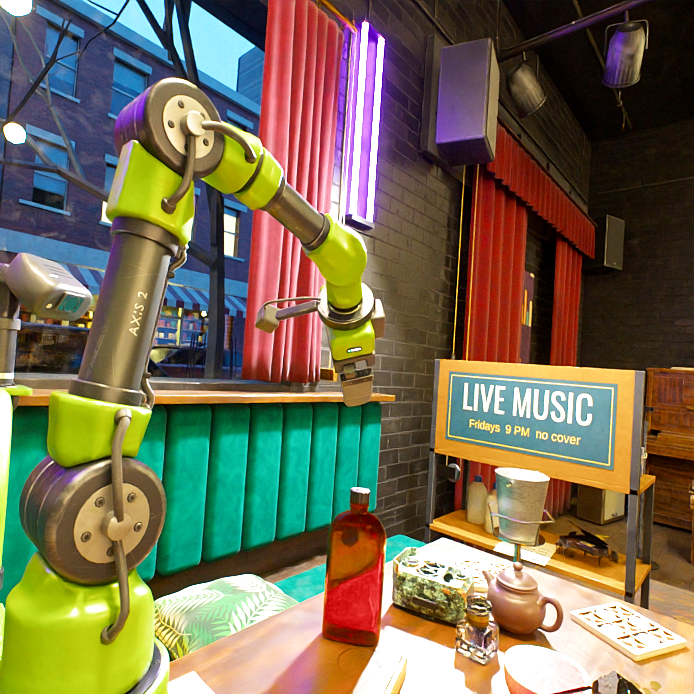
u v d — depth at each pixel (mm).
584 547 1881
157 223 328
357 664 664
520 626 753
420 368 2634
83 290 600
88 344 319
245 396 1541
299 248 1766
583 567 1872
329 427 1925
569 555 1975
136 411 316
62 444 297
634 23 2106
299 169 1768
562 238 3931
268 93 1645
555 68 3966
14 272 545
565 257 3950
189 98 338
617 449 1739
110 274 324
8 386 581
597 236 4633
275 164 409
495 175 2756
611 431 1755
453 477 2620
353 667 656
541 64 3913
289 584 1530
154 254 333
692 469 4085
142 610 315
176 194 327
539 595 782
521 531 1596
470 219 3035
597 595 941
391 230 2384
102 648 291
